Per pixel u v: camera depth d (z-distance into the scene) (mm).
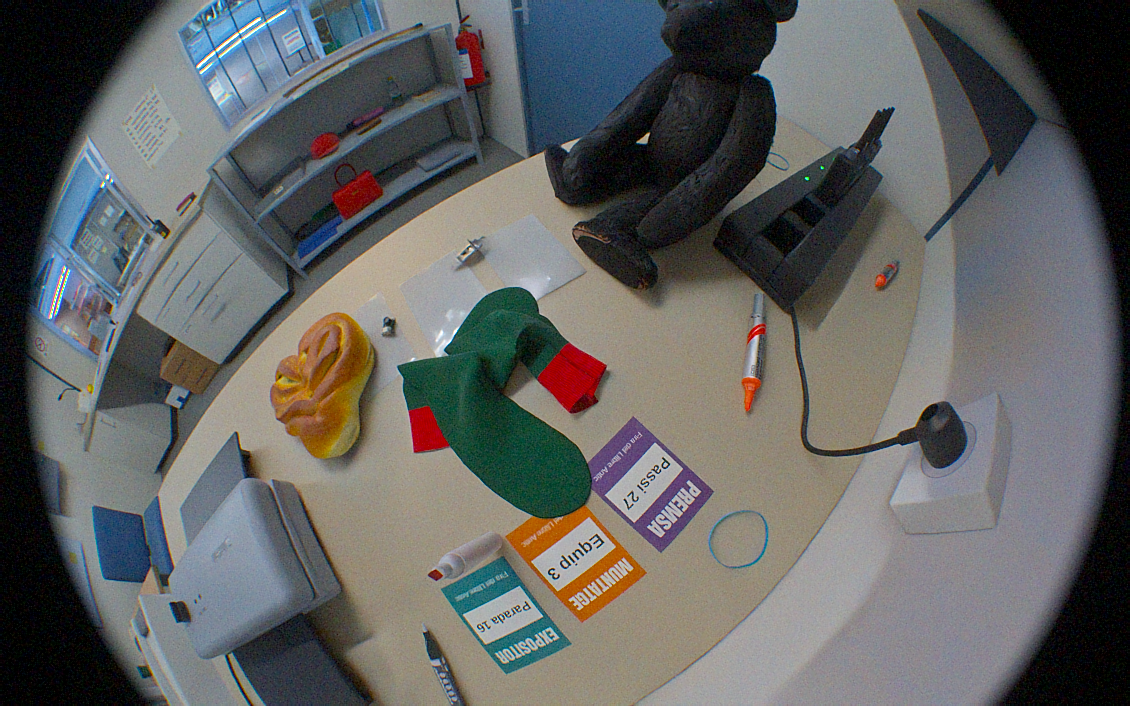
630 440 262
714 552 222
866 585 118
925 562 83
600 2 627
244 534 144
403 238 361
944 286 254
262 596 124
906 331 302
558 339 283
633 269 288
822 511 226
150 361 855
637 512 239
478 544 180
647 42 673
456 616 202
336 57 849
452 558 140
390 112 1269
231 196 776
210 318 981
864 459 241
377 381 286
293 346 304
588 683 177
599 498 245
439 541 229
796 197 324
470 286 326
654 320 307
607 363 290
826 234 285
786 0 104
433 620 199
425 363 274
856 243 364
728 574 213
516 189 388
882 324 306
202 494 187
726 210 373
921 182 337
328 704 113
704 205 263
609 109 1040
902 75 207
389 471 252
